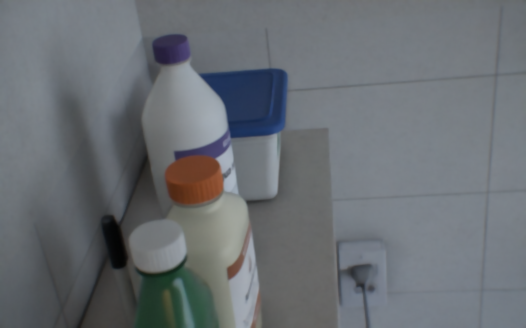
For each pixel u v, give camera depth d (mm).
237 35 1004
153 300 446
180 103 654
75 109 735
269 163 829
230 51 1017
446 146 1072
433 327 1259
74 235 712
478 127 1052
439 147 1074
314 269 742
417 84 1024
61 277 673
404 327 1264
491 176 1094
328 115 1059
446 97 1031
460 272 1193
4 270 563
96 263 770
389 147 1080
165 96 656
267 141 810
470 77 1013
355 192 1126
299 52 1011
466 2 958
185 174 563
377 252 1142
